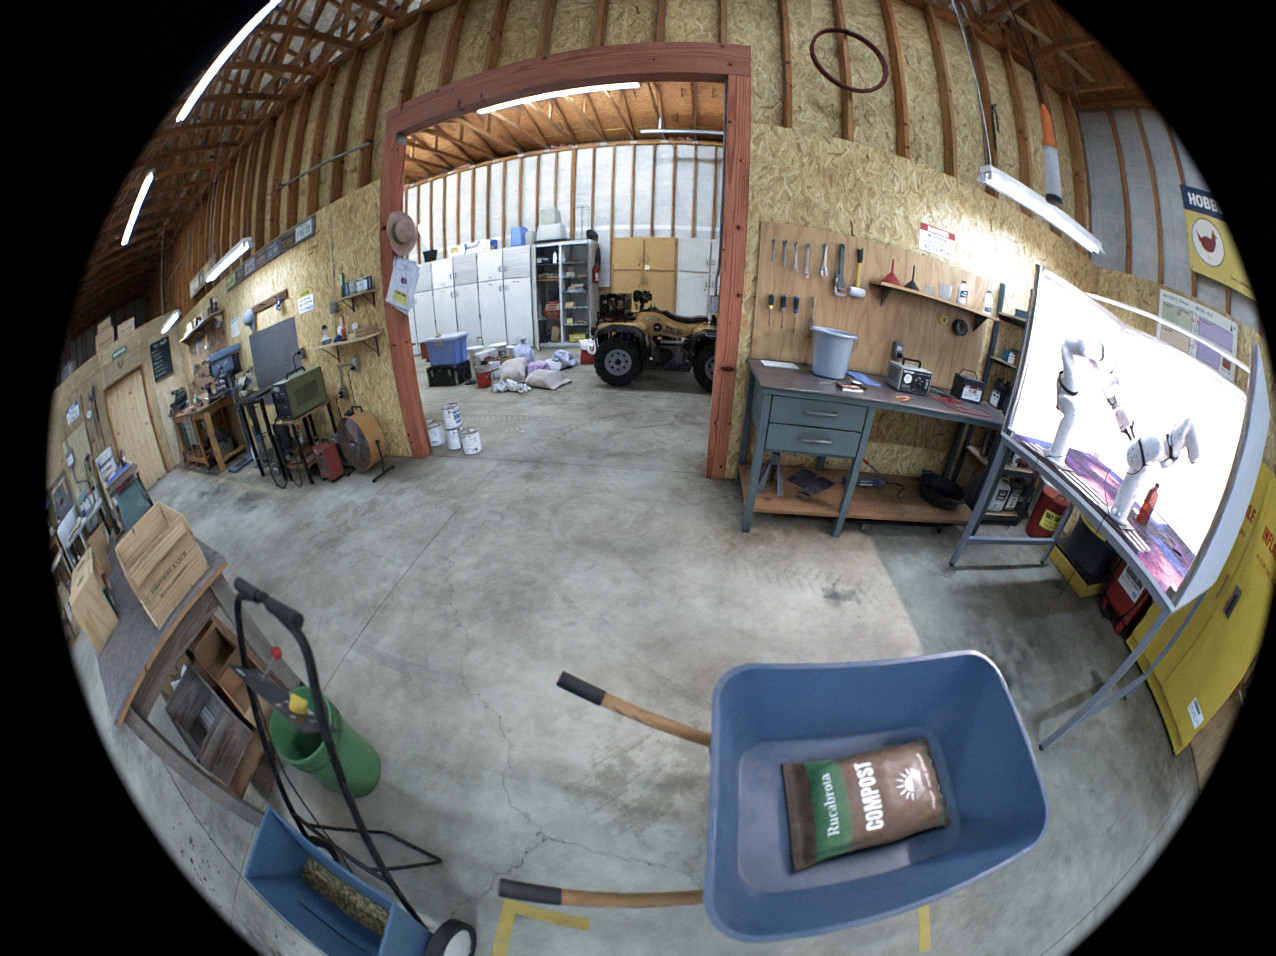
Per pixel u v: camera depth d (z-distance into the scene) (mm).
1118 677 535
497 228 6647
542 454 3070
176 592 375
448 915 479
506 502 2445
